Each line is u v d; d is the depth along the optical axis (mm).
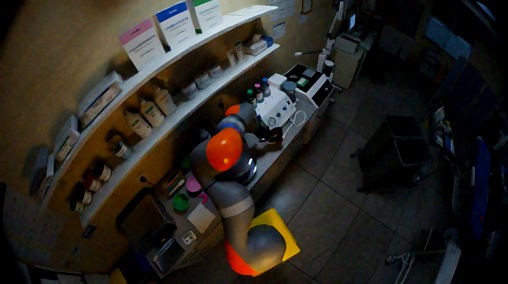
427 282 680
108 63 493
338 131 2198
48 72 252
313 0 1356
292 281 1279
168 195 1074
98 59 442
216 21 679
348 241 1416
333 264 1307
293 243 829
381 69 2940
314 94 1465
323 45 2269
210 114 1246
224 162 518
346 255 1331
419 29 2191
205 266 1451
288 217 1685
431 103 2256
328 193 1763
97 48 411
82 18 273
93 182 561
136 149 713
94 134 582
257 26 1069
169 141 1049
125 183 881
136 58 515
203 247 1066
